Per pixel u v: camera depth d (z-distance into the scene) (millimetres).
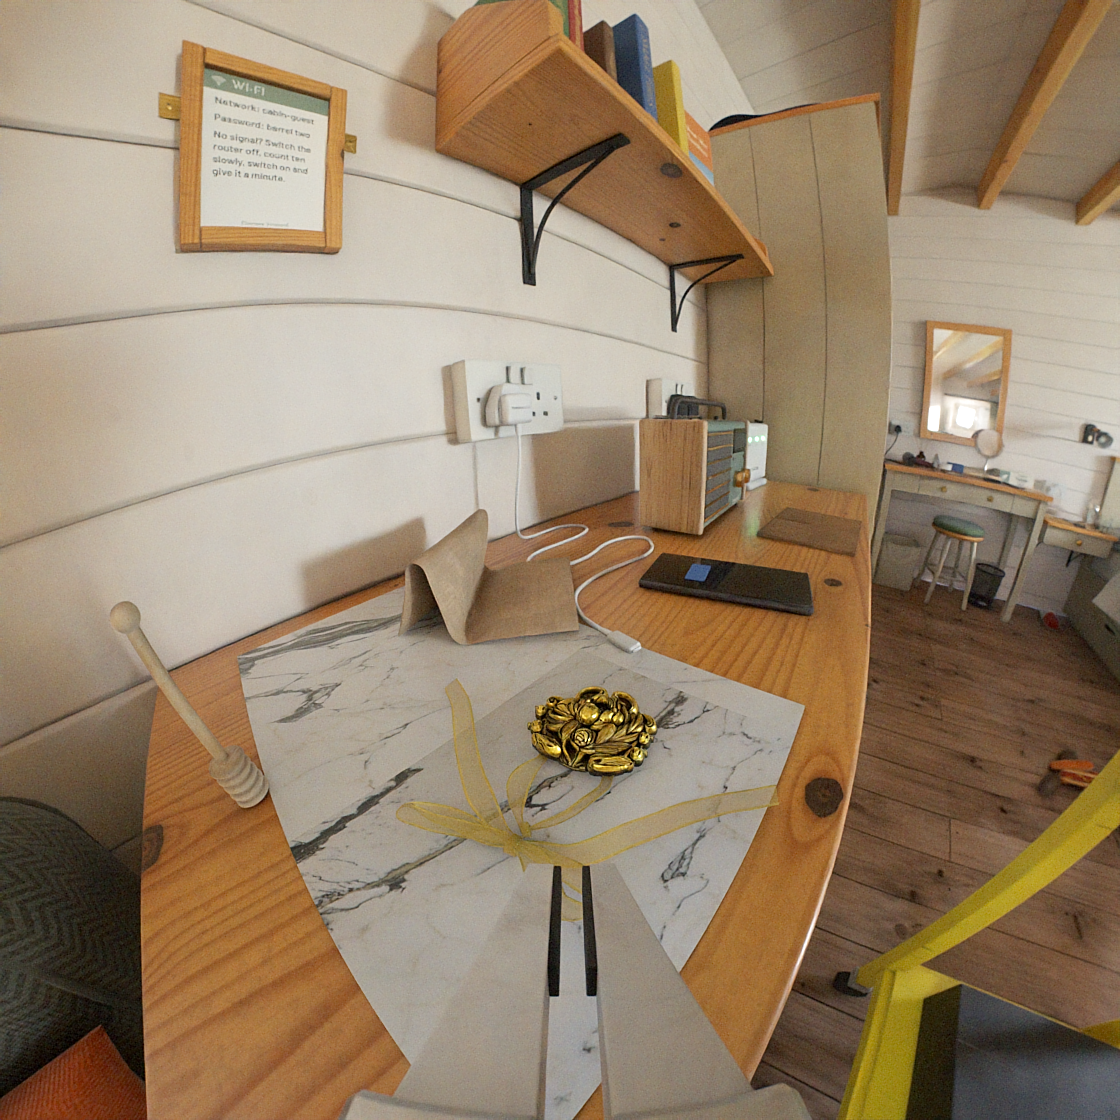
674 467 431
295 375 252
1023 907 373
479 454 430
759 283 703
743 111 817
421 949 83
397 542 374
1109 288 711
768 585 303
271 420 247
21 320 79
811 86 705
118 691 173
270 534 269
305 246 209
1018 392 1264
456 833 127
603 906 63
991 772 721
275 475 262
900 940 436
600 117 231
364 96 182
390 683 216
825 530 454
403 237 279
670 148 278
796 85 715
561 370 498
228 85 104
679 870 111
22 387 91
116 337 131
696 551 410
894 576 1904
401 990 69
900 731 979
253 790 123
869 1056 211
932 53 424
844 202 503
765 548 411
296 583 296
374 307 286
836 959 449
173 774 125
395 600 324
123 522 167
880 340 590
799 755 153
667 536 462
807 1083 263
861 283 564
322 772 148
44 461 113
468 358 383
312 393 268
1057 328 982
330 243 222
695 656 236
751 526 491
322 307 249
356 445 316
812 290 637
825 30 469
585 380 540
